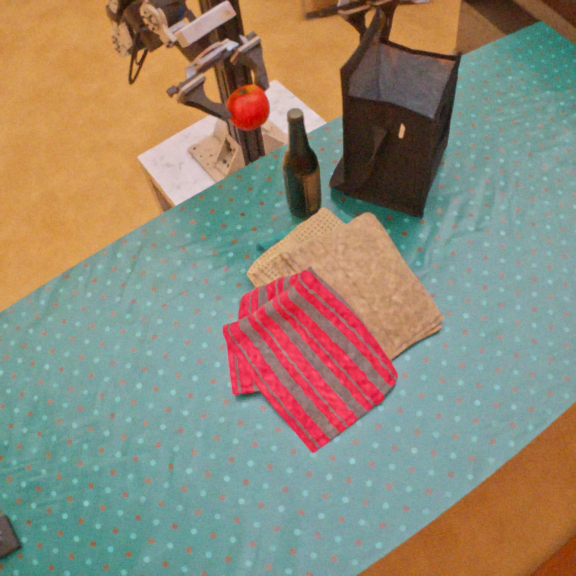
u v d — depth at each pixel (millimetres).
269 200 1099
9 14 2890
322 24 2496
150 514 839
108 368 961
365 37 878
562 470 1495
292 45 2435
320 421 880
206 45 843
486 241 1016
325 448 868
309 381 892
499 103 1180
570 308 938
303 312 897
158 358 963
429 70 969
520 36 1293
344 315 886
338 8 928
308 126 1536
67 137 2289
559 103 1172
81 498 857
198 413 911
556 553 1362
